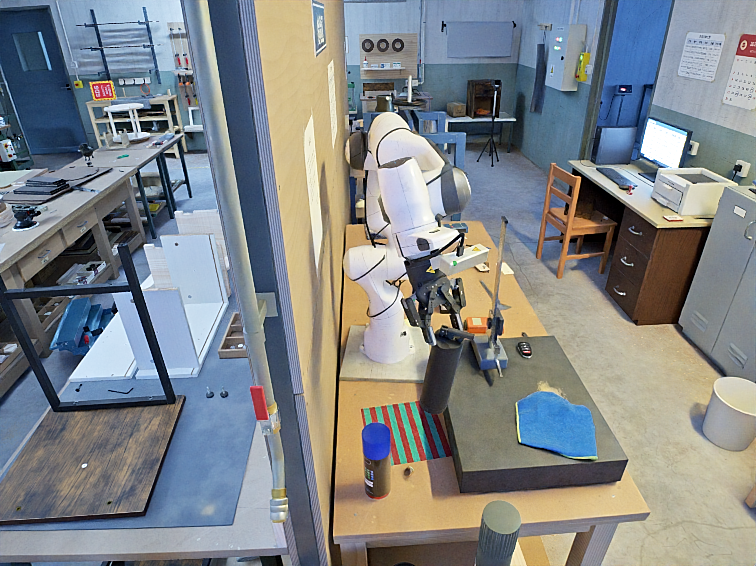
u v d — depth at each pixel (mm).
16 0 6201
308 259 900
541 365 1391
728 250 2561
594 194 4051
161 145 4691
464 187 922
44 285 3380
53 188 3377
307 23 1020
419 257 867
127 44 6586
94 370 1528
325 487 1037
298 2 871
